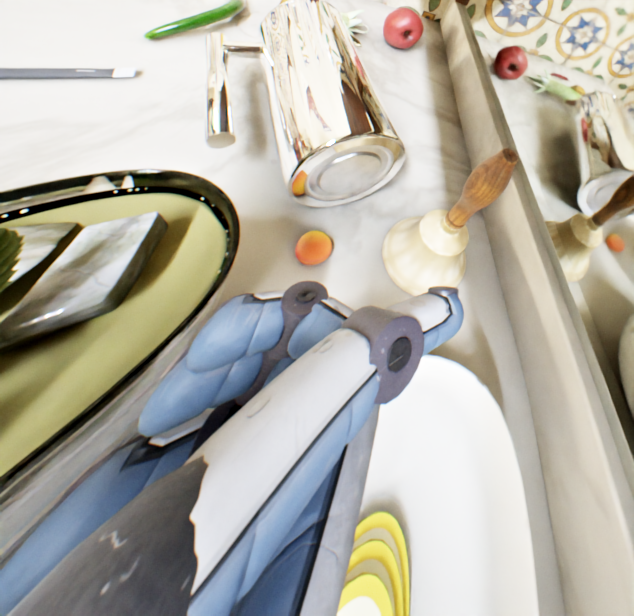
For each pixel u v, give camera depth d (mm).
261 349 67
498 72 427
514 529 145
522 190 313
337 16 336
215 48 249
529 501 183
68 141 208
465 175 385
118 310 101
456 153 408
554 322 216
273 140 281
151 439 69
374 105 260
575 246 239
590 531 163
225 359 64
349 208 273
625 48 254
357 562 140
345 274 224
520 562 140
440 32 653
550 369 204
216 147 203
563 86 308
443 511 157
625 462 163
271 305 70
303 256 211
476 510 156
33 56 242
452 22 609
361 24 485
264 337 67
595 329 197
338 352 50
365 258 244
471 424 166
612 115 248
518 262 273
